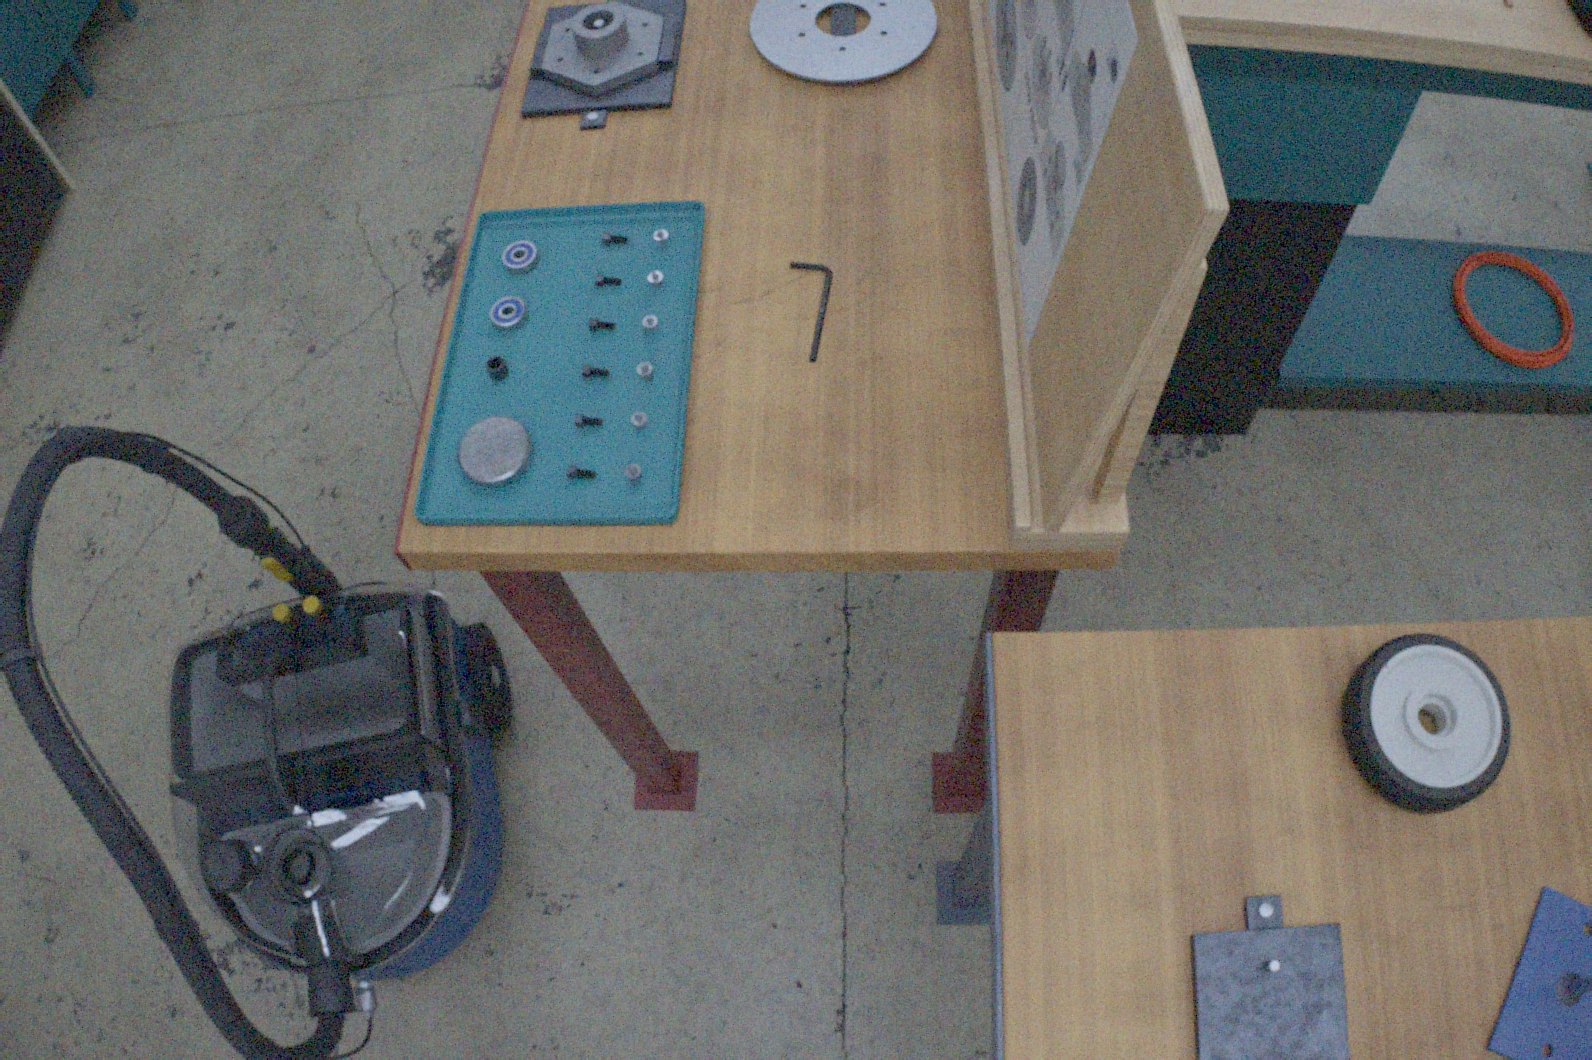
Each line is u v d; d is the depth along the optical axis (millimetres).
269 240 2189
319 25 2518
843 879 1571
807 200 962
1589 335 1716
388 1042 1481
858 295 913
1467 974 645
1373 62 1123
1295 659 755
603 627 1764
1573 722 717
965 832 1592
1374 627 761
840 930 1538
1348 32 1056
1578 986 609
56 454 909
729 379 882
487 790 1503
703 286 925
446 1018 1497
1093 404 662
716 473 845
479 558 835
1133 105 588
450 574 1819
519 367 895
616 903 1568
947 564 827
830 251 935
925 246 933
